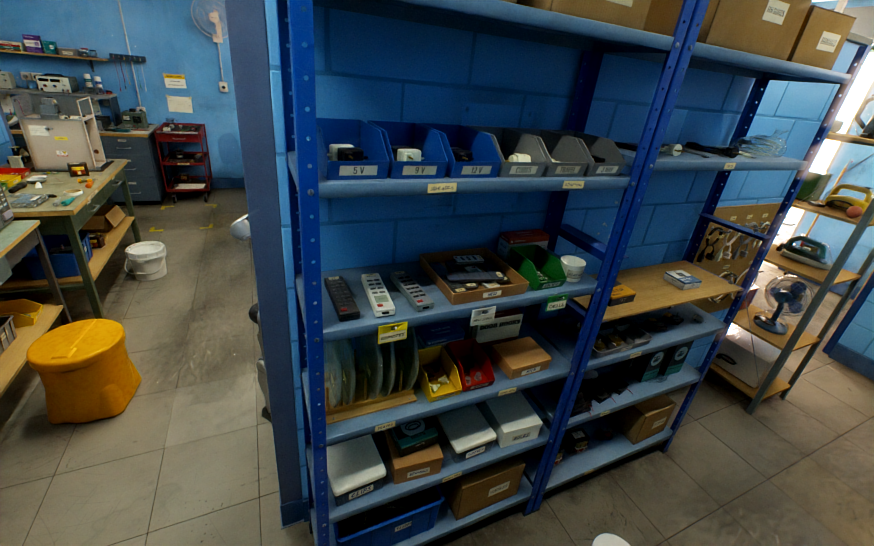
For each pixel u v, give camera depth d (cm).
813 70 122.8
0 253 186.0
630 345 150.8
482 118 117.6
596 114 134.9
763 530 179.3
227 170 526.7
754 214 204.2
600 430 198.5
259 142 96.4
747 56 107.8
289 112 93.5
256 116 93.8
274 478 177.8
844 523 186.5
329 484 128.3
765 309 375.7
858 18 385.1
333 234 113.9
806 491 200.0
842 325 306.6
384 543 142.0
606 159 113.7
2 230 205.5
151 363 233.0
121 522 155.5
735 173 184.1
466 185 88.1
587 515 177.2
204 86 477.3
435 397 117.7
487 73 112.4
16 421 190.1
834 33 125.0
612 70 129.9
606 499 185.1
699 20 95.2
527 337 145.7
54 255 243.5
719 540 173.1
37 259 241.2
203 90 478.6
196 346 249.9
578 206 150.3
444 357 130.8
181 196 488.7
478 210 131.6
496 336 145.5
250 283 323.6
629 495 188.0
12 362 196.2
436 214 125.5
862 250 406.3
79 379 182.6
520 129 114.5
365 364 125.4
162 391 215.3
